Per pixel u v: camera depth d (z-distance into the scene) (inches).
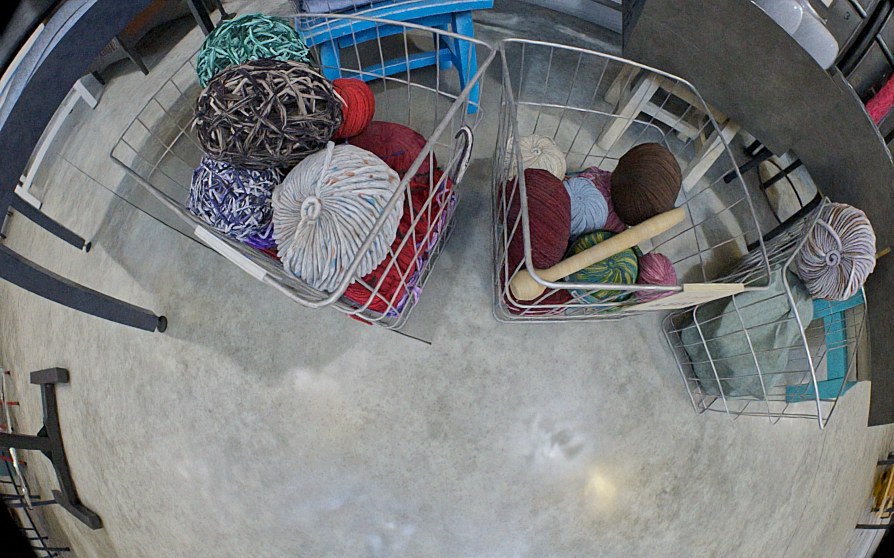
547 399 19.45
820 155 11.35
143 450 15.67
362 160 11.70
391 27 17.12
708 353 16.31
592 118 27.67
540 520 16.54
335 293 6.84
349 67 29.48
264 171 11.73
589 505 16.80
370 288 9.85
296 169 11.71
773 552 11.13
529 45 31.58
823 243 11.50
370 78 23.45
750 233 24.36
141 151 26.56
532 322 21.01
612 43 33.51
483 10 34.48
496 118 26.97
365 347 20.31
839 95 6.28
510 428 18.81
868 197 7.91
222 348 19.68
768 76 10.02
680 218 15.07
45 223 13.16
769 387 12.36
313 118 9.84
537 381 19.85
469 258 22.51
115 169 25.86
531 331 20.94
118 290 20.48
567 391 19.63
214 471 16.33
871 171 6.76
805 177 29.16
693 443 17.93
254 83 7.57
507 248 14.41
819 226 11.80
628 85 23.78
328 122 10.68
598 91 29.25
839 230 9.87
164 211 23.47
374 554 15.34
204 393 18.39
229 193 10.74
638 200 16.05
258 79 7.82
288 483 16.79
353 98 13.24
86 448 13.61
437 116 26.86
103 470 13.37
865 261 7.70
